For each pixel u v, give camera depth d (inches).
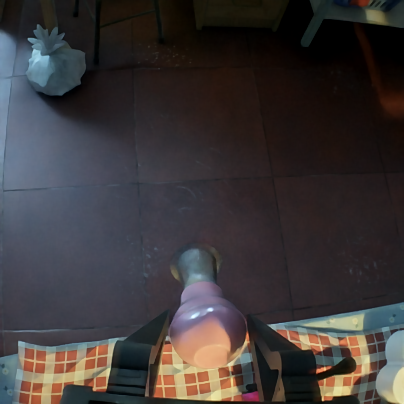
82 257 52.28
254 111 62.25
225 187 57.80
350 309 54.61
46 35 52.13
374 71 68.42
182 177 57.45
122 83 60.91
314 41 68.54
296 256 56.02
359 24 71.74
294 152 60.96
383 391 17.96
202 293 11.46
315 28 62.82
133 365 8.39
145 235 54.28
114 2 65.81
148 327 10.11
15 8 63.24
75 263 51.91
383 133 64.42
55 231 52.83
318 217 58.23
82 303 50.46
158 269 53.12
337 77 66.66
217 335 10.28
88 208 54.38
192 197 56.73
